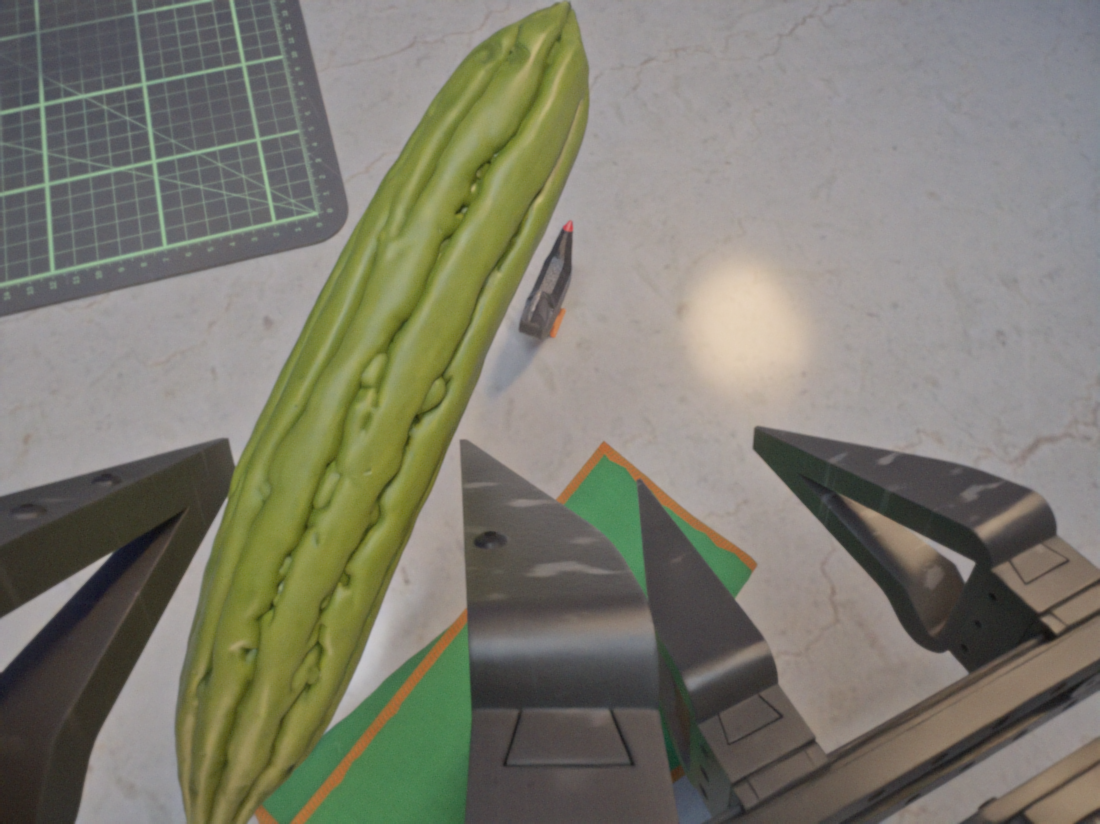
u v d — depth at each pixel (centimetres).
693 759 15.6
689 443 30.0
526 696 7.1
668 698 17.5
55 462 28.6
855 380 31.3
